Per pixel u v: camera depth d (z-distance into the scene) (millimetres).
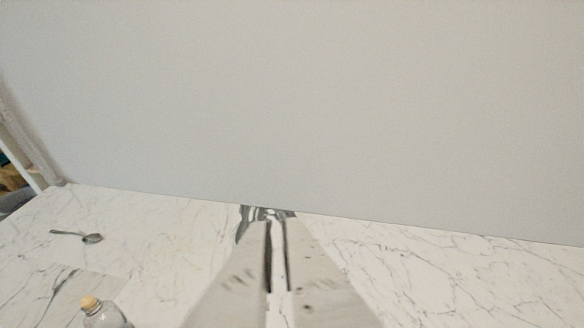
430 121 409
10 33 516
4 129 1154
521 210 452
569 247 465
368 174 489
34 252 571
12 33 514
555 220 447
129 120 563
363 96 413
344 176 505
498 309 401
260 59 421
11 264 553
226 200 627
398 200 504
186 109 511
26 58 540
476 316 397
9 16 495
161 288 479
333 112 440
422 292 431
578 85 338
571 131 368
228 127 509
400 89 394
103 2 434
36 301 483
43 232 614
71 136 639
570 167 395
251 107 473
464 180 448
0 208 1431
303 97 438
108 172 681
